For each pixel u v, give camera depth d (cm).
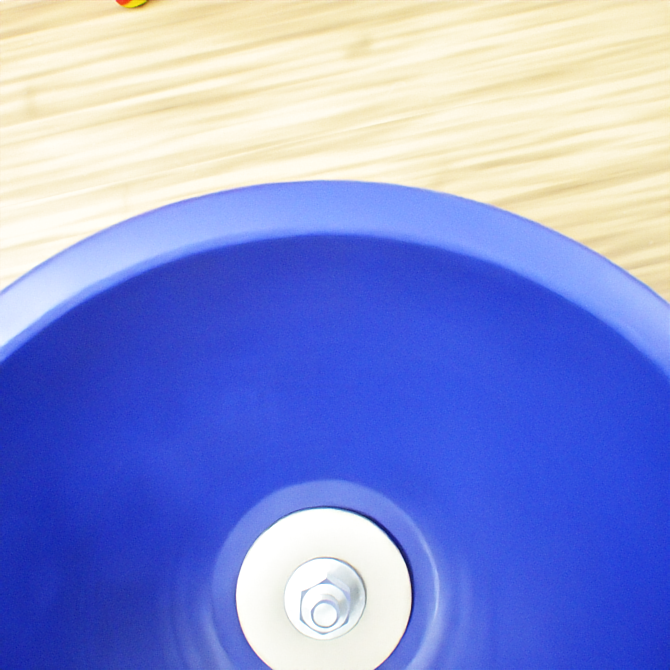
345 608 11.6
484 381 10.6
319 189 8.0
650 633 10.1
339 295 9.8
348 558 12.2
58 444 9.9
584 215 20.3
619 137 20.4
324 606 11.3
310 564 12.1
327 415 11.8
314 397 11.6
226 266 8.7
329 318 10.2
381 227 8.0
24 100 20.1
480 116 20.4
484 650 11.9
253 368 10.9
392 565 12.2
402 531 12.5
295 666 12.1
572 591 11.1
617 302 8.0
